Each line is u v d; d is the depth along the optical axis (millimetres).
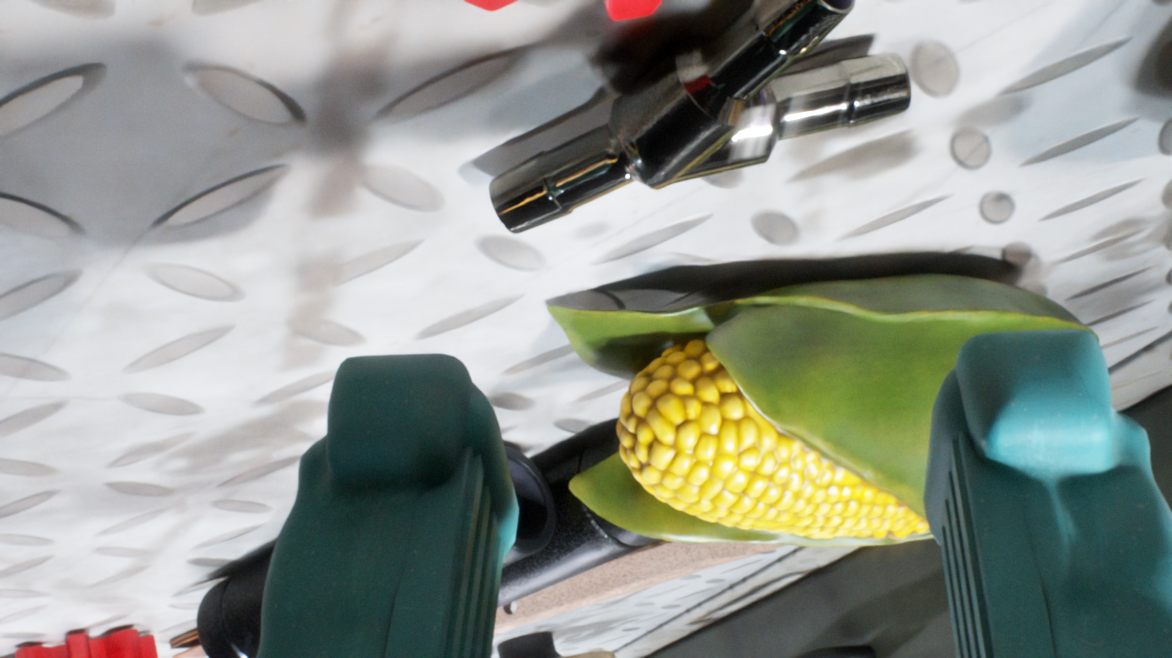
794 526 301
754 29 192
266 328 269
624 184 218
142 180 205
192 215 219
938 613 724
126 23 169
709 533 310
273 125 201
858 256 321
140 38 172
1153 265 397
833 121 217
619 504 311
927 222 312
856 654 769
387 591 145
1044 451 144
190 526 384
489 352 315
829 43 222
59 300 234
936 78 244
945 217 312
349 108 201
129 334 254
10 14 161
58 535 360
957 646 152
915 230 315
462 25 190
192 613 489
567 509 393
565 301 298
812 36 189
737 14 206
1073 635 132
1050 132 281
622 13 166
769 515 292
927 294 314
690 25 205
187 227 222
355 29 184
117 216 213
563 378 347
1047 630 132
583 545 396
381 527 150
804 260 312
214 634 430
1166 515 142
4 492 317
